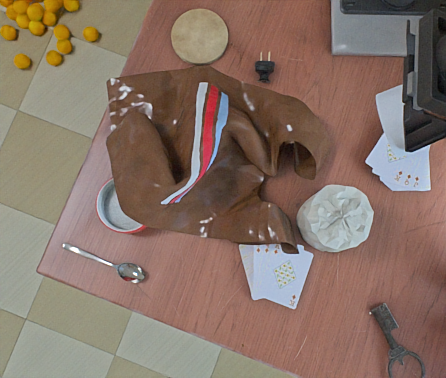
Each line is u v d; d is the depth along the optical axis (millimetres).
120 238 709
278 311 693
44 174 1485
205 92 686
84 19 1556
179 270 702
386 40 739
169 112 731
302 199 716
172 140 712
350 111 735
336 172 722
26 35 1549
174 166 704
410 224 710
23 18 1506
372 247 706
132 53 749
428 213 713
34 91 1523
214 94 685
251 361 1406
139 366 1404
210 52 738
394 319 684
